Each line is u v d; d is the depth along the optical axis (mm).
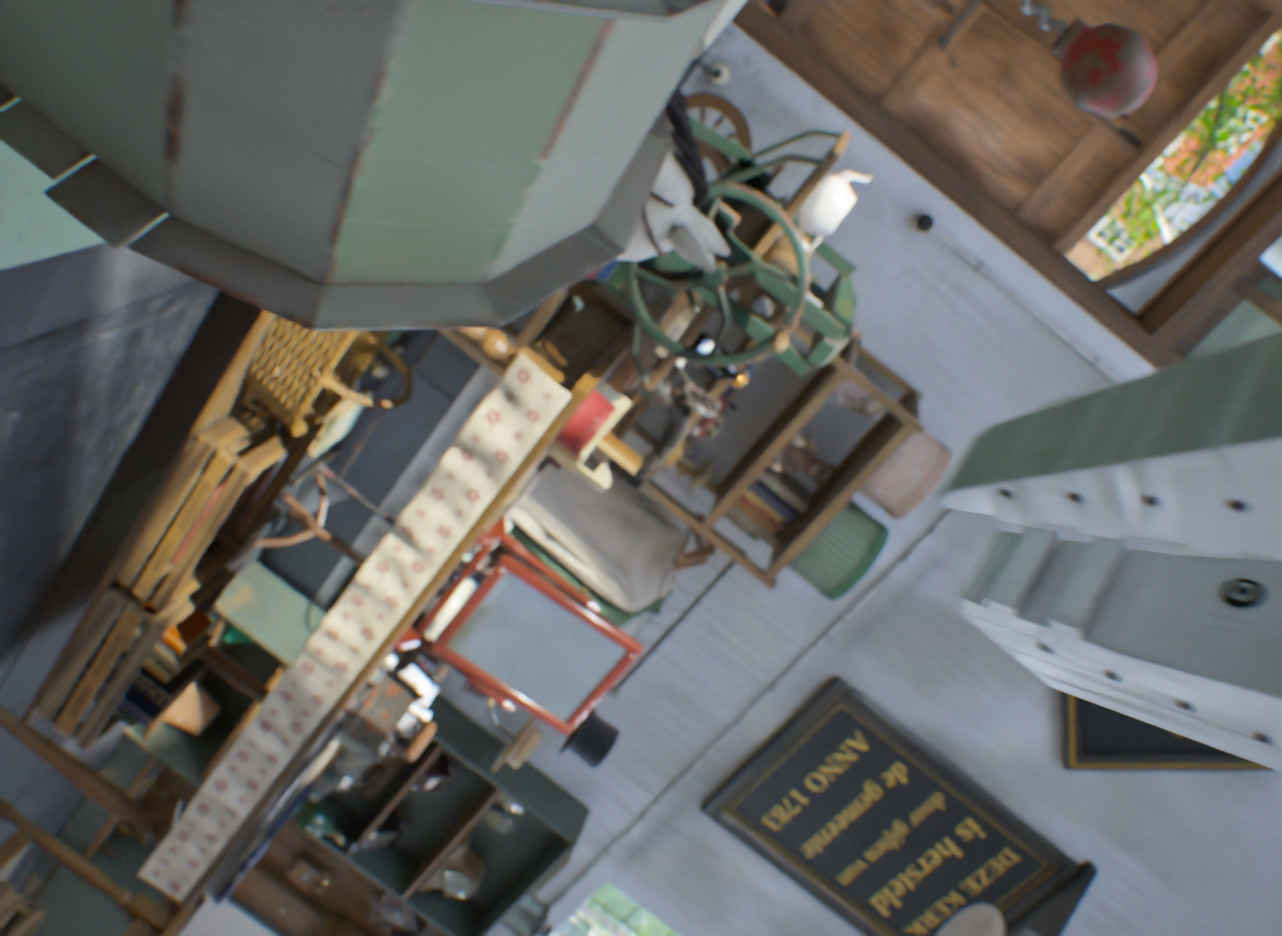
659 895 5331
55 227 381
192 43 204
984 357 4143
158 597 2575
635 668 4626
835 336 2094
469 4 189
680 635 4814
